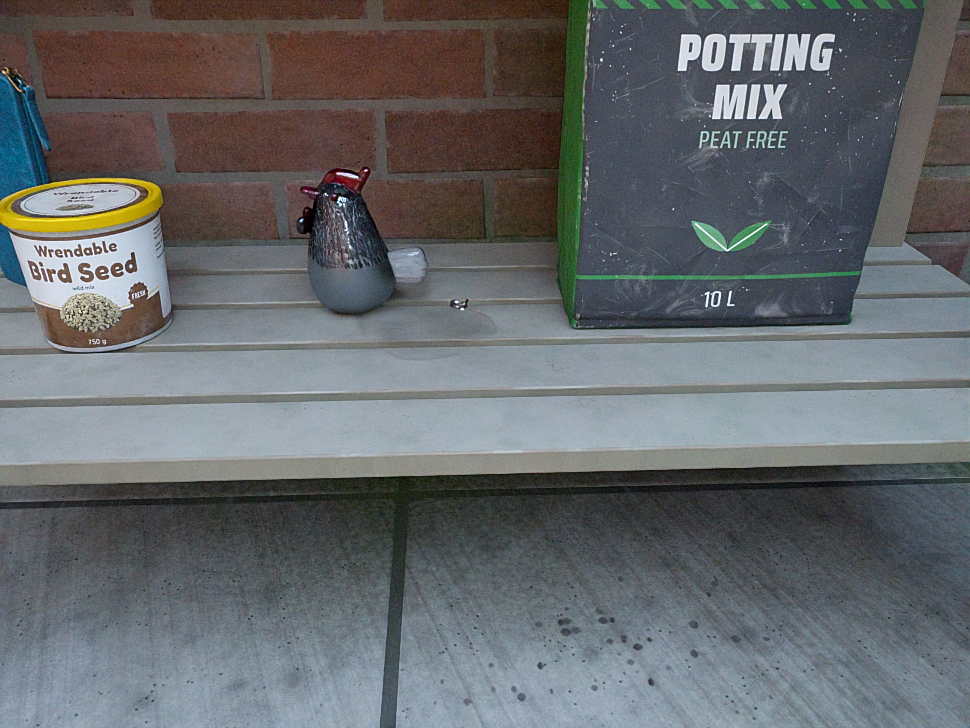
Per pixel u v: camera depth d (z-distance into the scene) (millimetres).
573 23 607
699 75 586
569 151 647
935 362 631
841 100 599
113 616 690
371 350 645
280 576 733
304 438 533
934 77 786
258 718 600
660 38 572
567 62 648
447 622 685
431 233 910
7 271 764
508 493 844
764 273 657
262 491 843
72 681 629
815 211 638
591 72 583
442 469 524
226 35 808
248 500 833
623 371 616
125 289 627
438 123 855
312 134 856
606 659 650
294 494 841
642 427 546
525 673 638
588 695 620
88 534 784
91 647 660
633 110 595
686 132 604
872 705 612
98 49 808
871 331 680
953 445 535
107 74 818
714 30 572
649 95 591
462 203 896
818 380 605
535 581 729
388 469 522
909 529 794
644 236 641
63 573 736
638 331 678
